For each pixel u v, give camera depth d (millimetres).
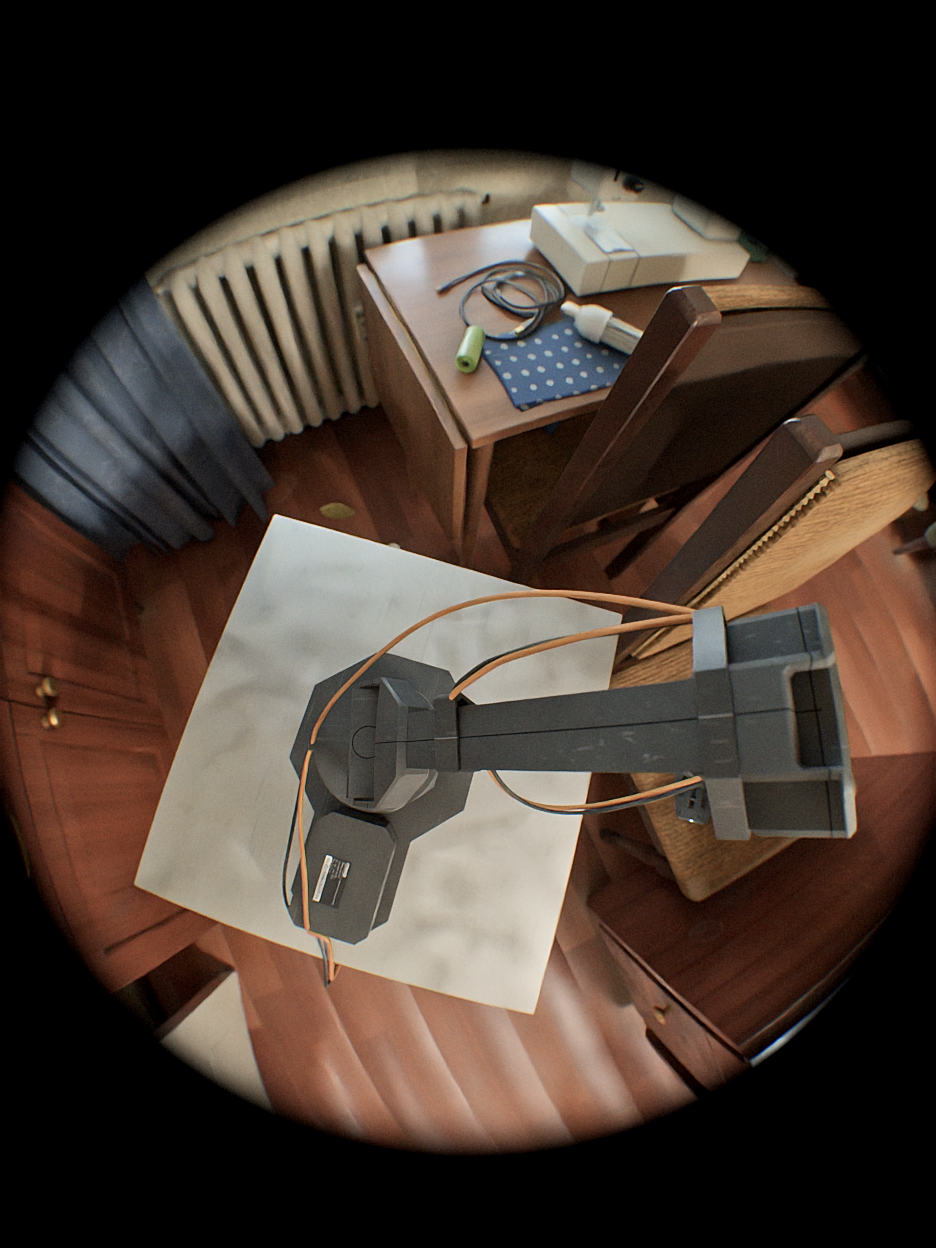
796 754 158
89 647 833
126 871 686
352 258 816
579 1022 1046
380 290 663
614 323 598
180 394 819
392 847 415
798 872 707
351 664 509
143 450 914
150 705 987
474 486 750
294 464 1378
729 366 396
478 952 444
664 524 1008
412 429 778
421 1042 1010
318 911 396
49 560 779
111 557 1039
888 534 1502
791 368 449
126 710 884
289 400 1093
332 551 542
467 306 638
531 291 657
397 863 453
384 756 324
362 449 1407
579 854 1154
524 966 443
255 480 1241
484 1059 1009
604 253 627
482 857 469
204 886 439
